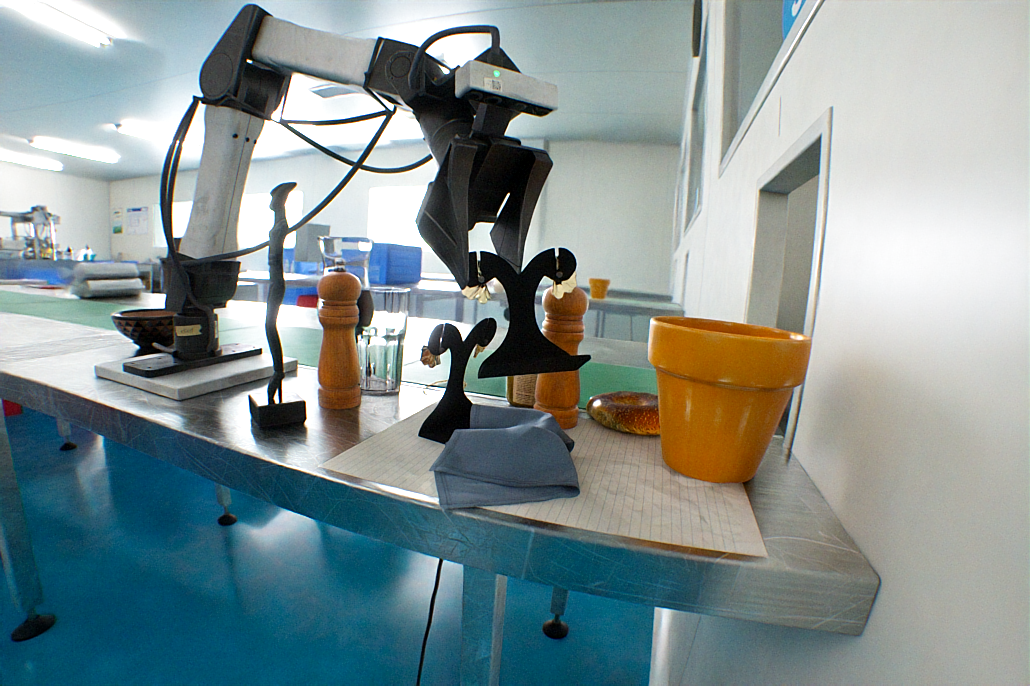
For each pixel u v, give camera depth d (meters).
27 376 0.500
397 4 2.769
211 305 0.577
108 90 4.062
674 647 0.969
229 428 0.415
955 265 0.206
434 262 7.053
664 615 1.199
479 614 0.457
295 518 1.580
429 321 1.303
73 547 1.200
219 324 1.015
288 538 1.451
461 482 0.352
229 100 0.484
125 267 1.576
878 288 0.295
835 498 0.325
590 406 0.538
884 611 0.225
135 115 4.865
